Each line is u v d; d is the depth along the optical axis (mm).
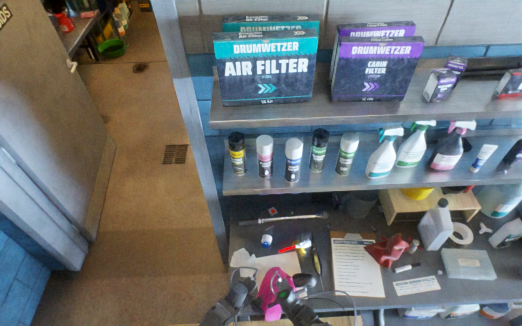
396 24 1007
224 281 2358
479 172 1373
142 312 2222
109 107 3687
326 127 1439
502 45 1171
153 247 2541
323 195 1742
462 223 1663
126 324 2173
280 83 1028
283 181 1351
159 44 4608
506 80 1058
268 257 1550
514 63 1223
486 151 1296
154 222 2690
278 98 1072
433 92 1054
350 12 1056
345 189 1352
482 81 1165
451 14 1075
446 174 1368
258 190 1330
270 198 1777
